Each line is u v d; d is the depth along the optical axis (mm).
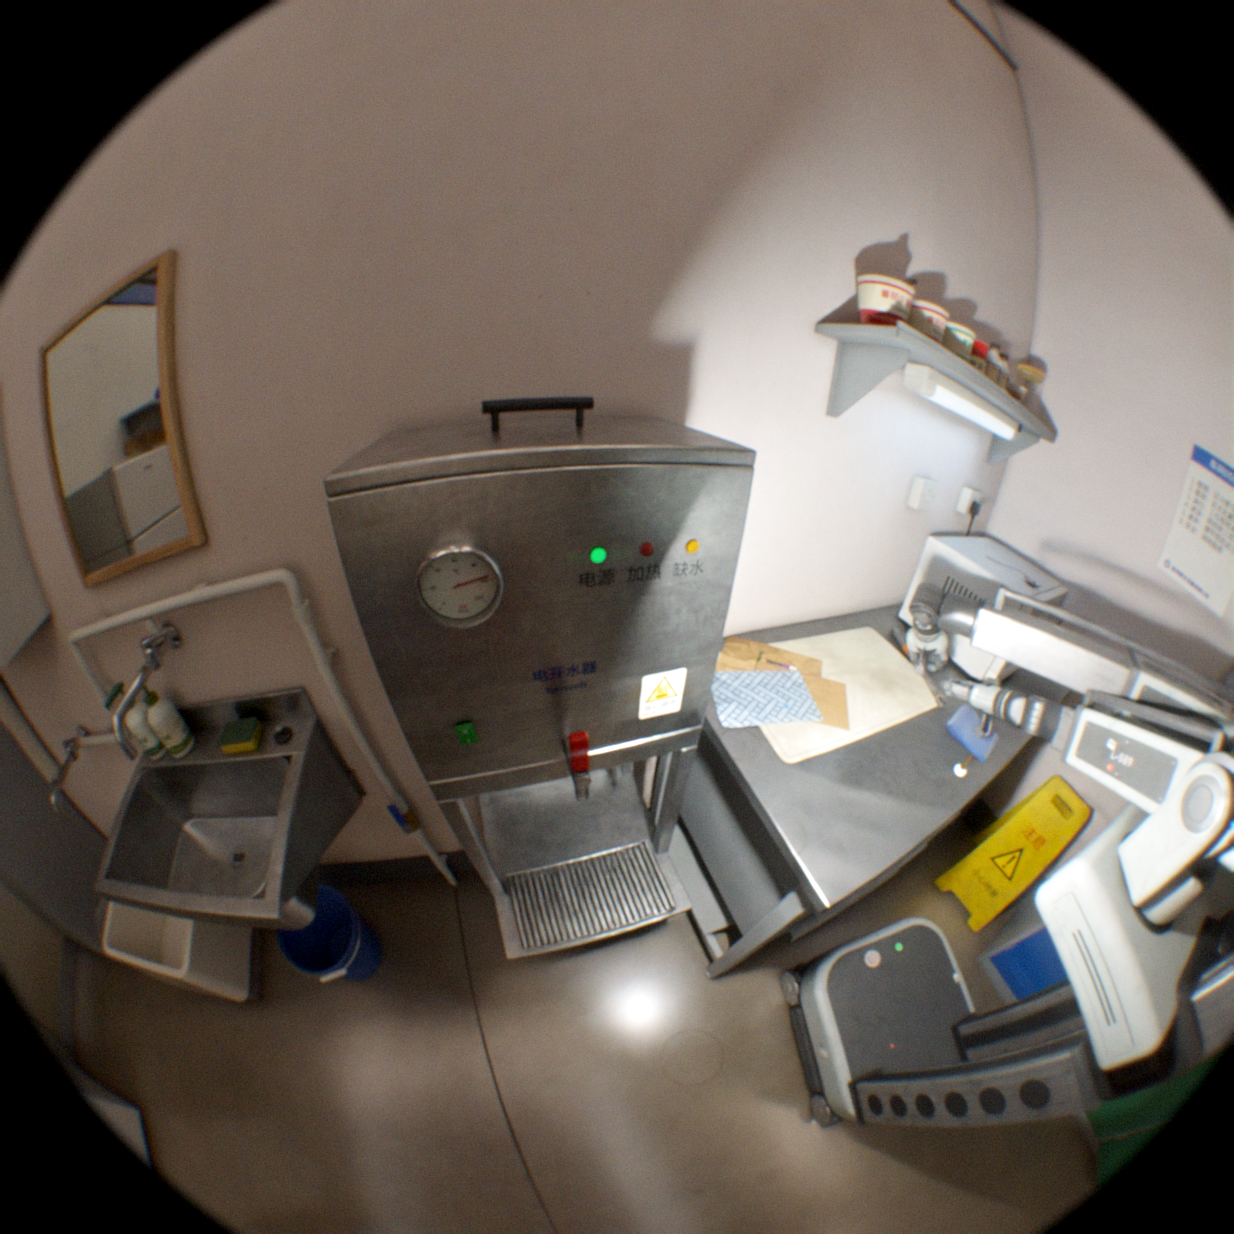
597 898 774
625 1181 390
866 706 755
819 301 561
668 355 559
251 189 151
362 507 290
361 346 394
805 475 777
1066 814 779
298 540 501
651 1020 832
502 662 431
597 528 385
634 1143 500
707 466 386
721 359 587
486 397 509
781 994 883
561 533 374
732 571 473
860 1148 387
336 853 929
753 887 752
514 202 346
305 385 387
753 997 884
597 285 462
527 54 162
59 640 261
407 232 321
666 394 597
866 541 956
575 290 458
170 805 468
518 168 311
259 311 288
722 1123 547
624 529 395
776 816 556
